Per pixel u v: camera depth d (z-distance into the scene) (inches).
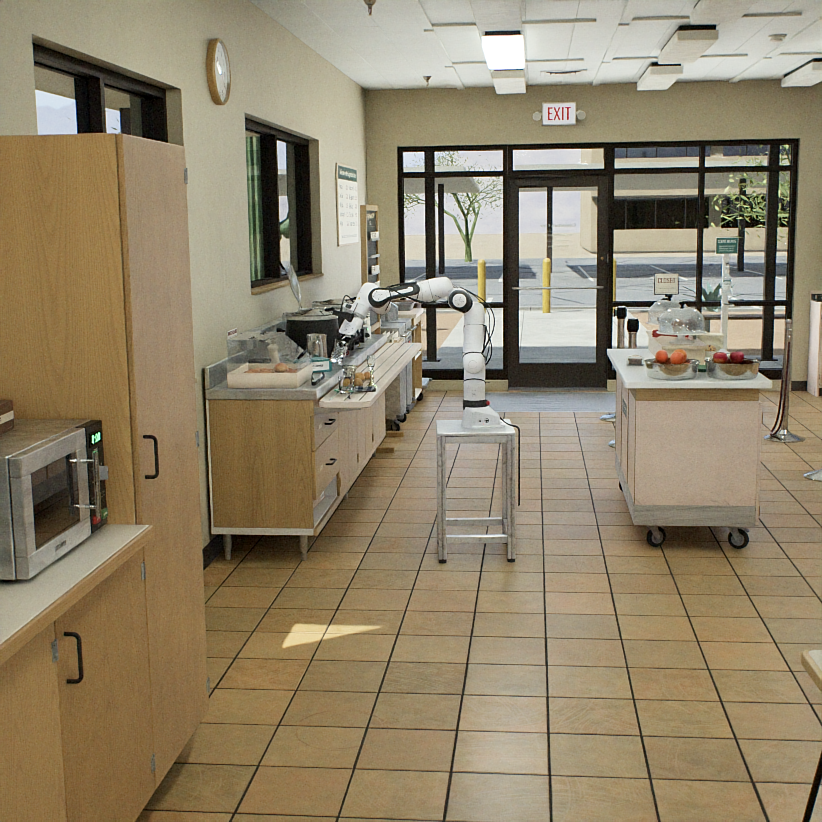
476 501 289.11
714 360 240.99
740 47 359.90
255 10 279.39
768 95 447.56
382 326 381.72
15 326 127.50
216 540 245.19
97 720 116.42
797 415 406.57
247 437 235.33
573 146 460.55
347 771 148.12
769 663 181.85
